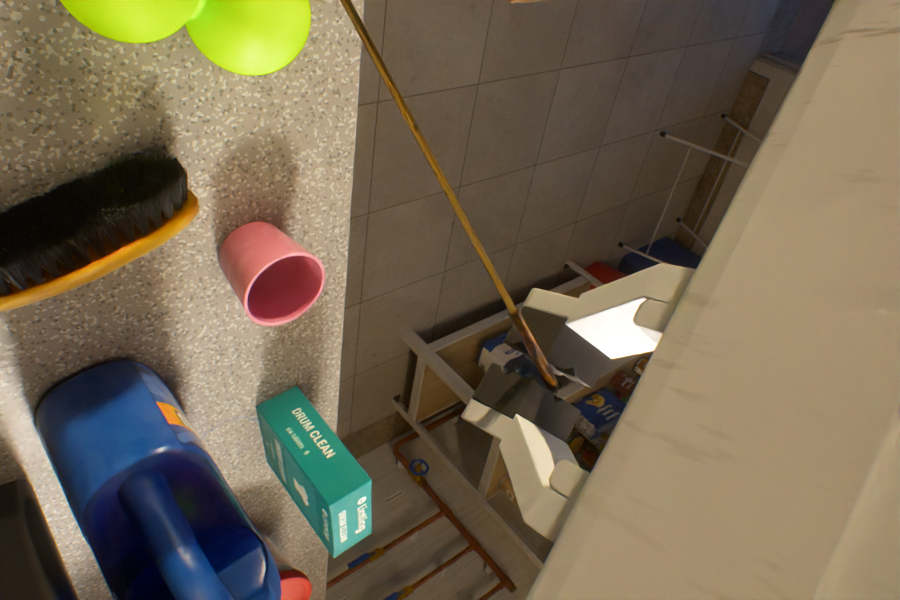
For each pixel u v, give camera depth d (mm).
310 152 465
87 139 365
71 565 554
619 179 2652
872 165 102
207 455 437
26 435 451
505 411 143
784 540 85
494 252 2385
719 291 110
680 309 114
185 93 384
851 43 116
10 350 408
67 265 349
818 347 94
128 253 364
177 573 360
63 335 425
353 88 457
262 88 413
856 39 116
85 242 355
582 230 2702
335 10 414
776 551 85
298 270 484
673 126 2681
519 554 2217
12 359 412
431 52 1676
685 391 105
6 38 315
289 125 441
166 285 453
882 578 78
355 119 473
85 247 348
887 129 104
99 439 409
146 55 359
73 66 340
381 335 2241
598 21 2015
